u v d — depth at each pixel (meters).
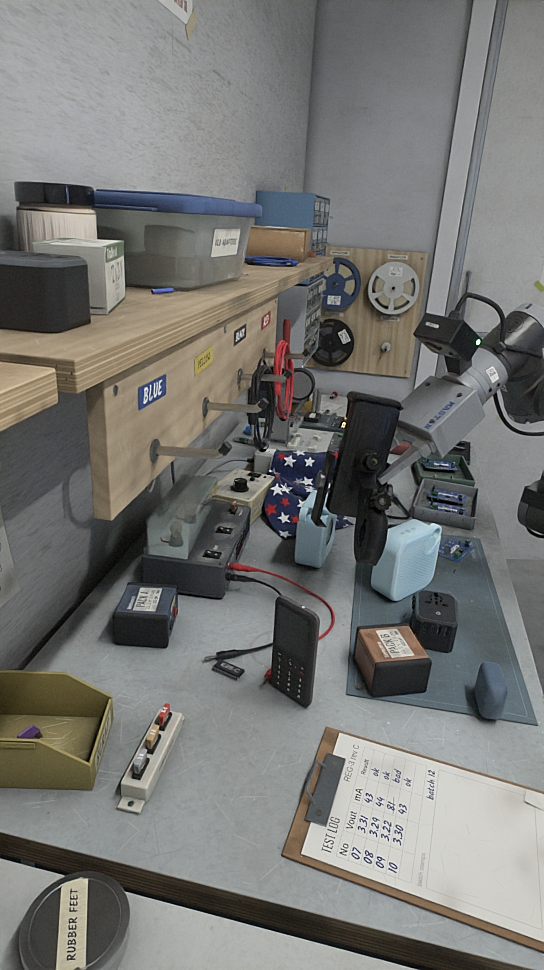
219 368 0.652
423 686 0.705
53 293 0.400
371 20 1.942
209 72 1.102
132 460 0.456
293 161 1.928
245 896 0.491
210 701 0.683
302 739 0.640
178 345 0.520
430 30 1.919
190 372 0.560
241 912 0.500
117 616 0.743
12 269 0.395
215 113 1.162
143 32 0.836
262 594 0.882
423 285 2.192
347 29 1.964
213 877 0.502
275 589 0.865
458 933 0.473
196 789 0.578
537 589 1.111
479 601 0.892
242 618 0.827
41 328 0.407
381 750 0.627
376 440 0.738
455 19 1.896
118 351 0.395
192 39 1.006
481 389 0.767
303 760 0.615
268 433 0.782
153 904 0.480
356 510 0.764
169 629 0.768
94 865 0.518
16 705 0.640
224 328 0.649
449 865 0.518
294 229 1.198
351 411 0.733
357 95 2.027
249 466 1.282
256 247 1.219
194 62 1.027
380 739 0.646
